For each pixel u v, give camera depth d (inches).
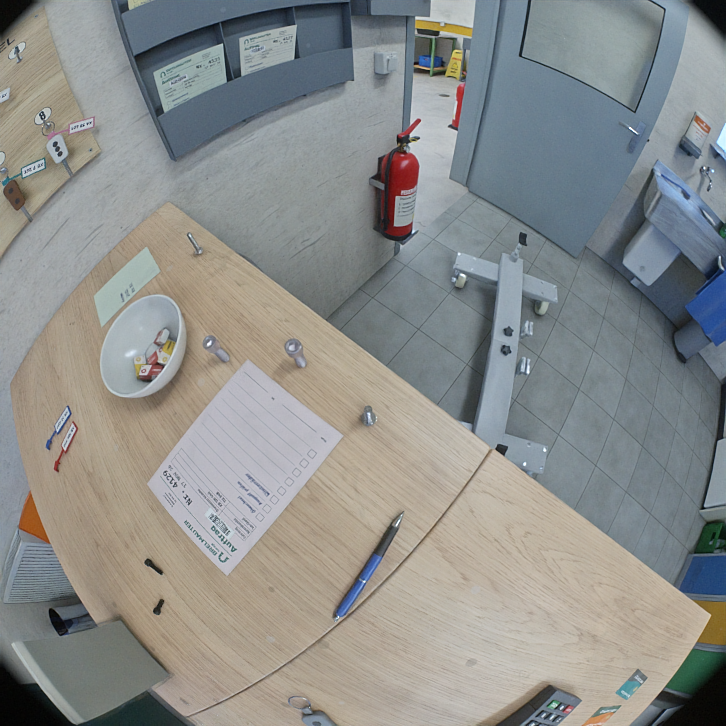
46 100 5.56
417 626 8.27
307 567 9.59
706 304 32.80
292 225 36.25
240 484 11.05
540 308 56.47
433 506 10.56
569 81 33.33
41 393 12.86
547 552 9.17
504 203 72.61
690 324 47.61
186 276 16.09
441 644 7.75
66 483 10.38
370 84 27.76
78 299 16.26
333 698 6.43
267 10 12.04
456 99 63.00
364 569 9.33
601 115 34.21
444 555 9.63
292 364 13.37
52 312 16.02
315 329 14.10
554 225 65.28
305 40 17.62
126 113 12.18
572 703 3.69
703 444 41.09
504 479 10.81
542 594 8.28
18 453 15.62
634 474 42.25
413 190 41.20
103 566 8.57
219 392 12.83
